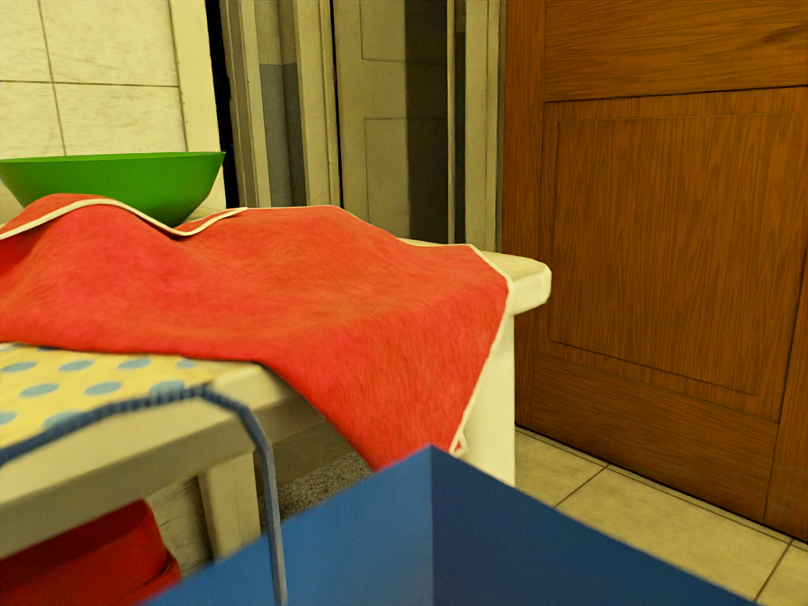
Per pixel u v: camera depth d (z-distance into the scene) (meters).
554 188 1.437
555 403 1.560
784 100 1.057
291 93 2.411
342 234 0.462
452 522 0.271
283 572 0.217
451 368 0.381
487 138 1.587
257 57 2.334
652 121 1.231
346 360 0.319
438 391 0.373
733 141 1.128
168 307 0.353
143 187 0.631
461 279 0.432
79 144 0.863
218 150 0.997
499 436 0.509
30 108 0.814
